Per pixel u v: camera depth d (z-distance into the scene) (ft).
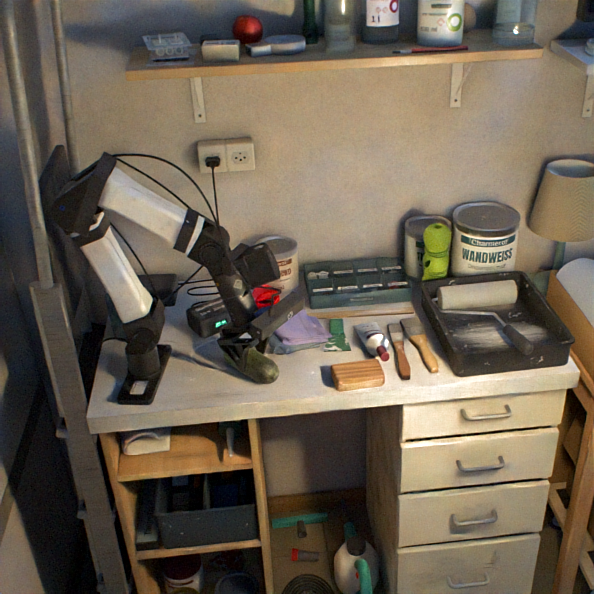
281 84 5.657
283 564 7.411
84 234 4.546
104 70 5.453
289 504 7.912
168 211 4.569
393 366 5.320
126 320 4.921
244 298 4.876
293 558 7.380
